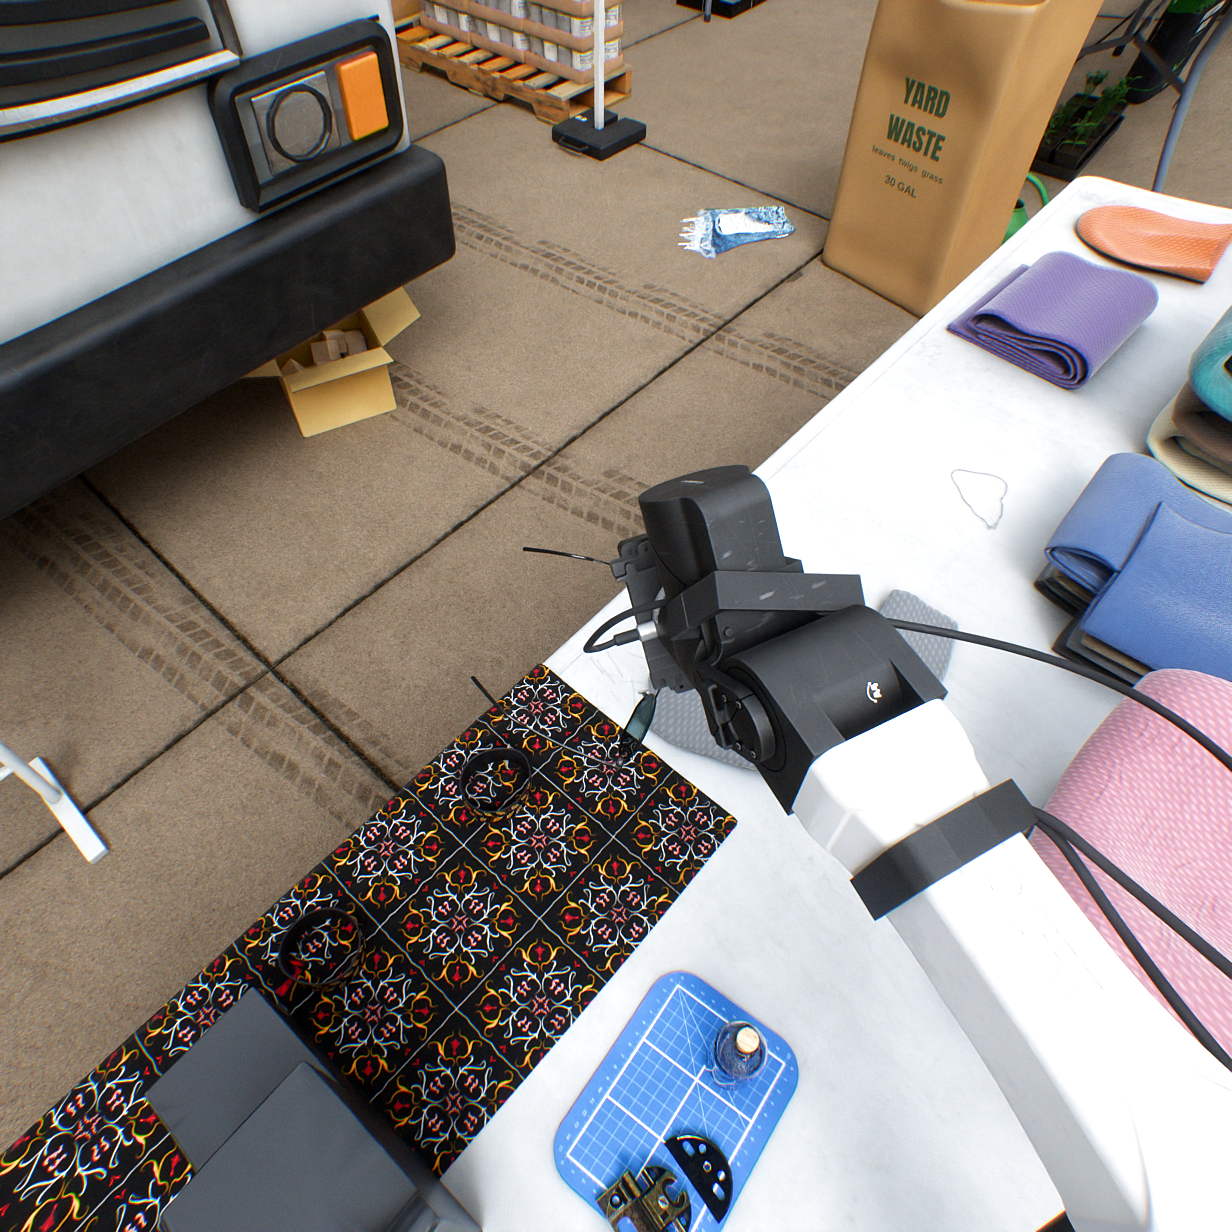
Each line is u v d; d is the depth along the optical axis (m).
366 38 1.507
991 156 2.105
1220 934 0.569
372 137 1.649
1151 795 0.609
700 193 2.949
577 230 2.802
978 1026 0.301
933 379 1.168
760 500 0.390
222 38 1.331
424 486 2.085
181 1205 0.433
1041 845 0.598
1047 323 1.156
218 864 1.511
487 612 1.850
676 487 0.423
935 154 2.190
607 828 0.777
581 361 2.381
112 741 1.660
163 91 1.338
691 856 0.761
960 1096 0.643
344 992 0.692
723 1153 0.620
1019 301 1.184
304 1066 0.471
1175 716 0.373
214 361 1.593
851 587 0.399
